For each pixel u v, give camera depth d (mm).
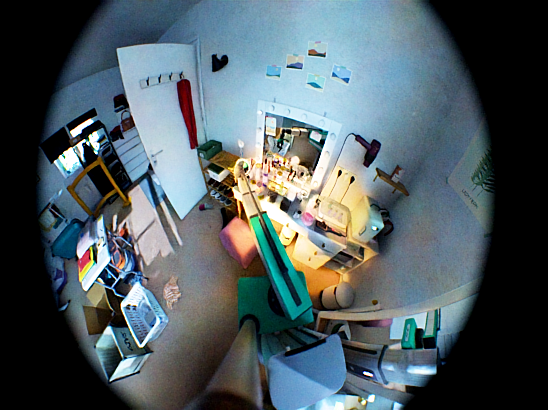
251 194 580
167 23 630
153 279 970
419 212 451
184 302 927
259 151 1236
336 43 466
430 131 348
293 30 528
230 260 1367
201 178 1821
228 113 1211
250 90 957
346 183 986
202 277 1166
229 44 750
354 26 340
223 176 1485
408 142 503
